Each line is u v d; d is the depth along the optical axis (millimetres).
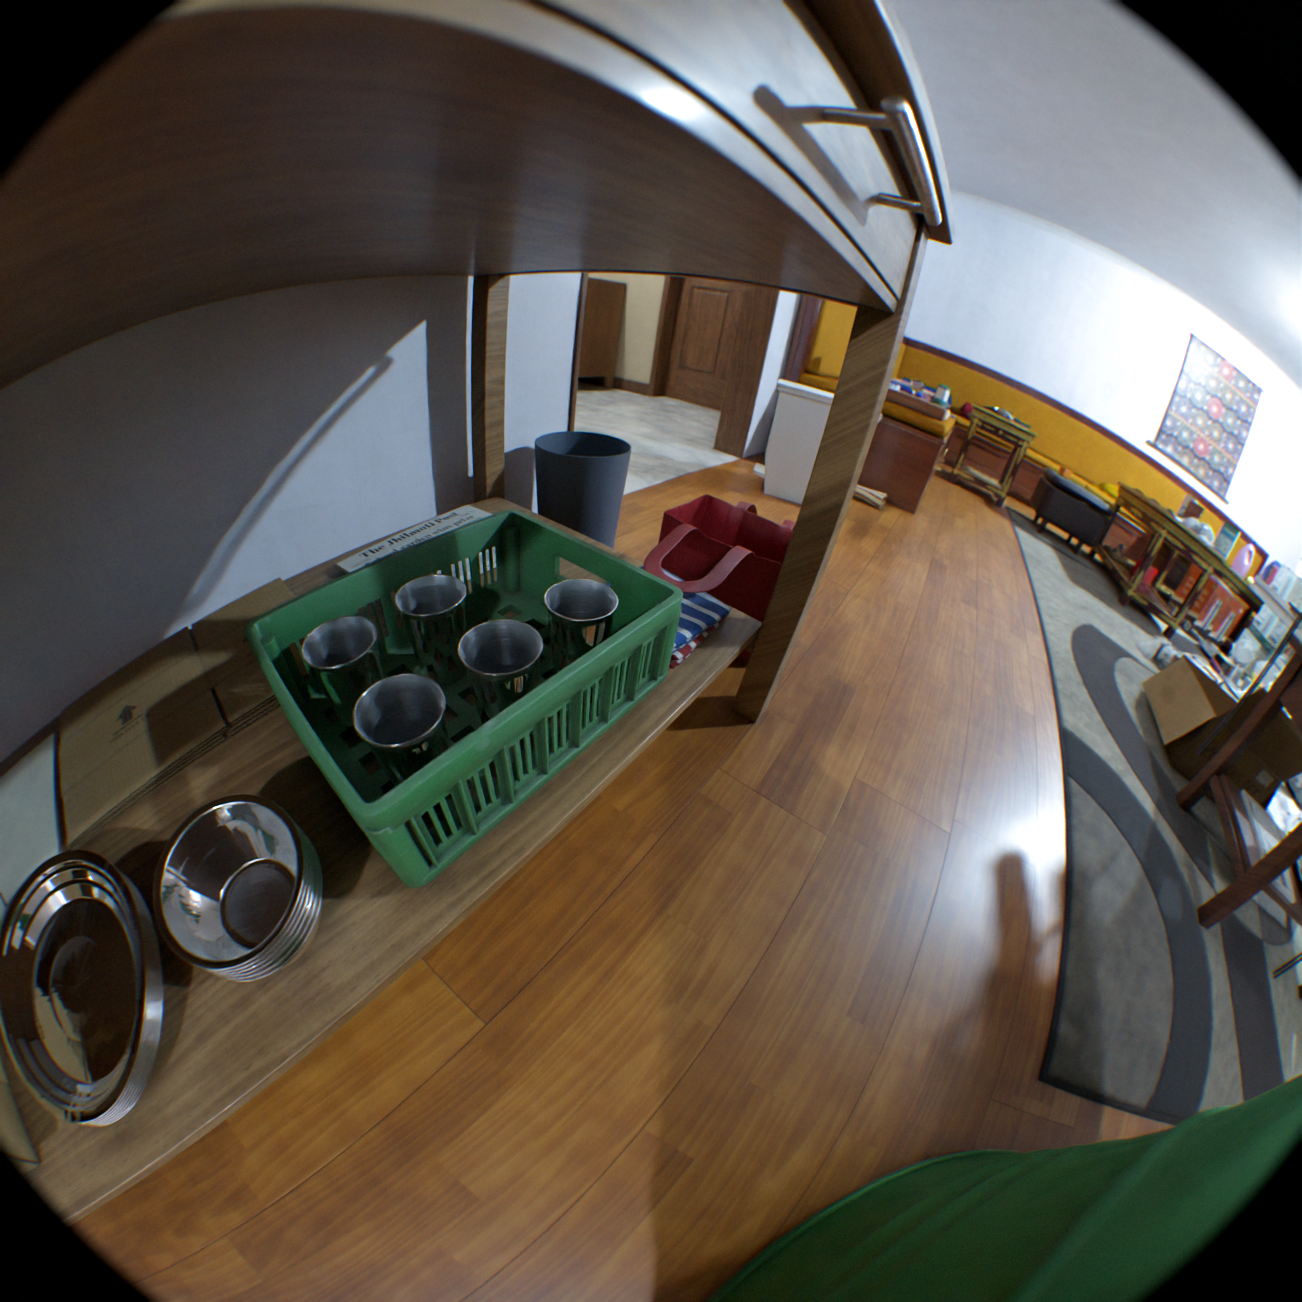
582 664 366
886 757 732
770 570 752
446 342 704
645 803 615
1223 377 1482
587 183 146
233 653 453
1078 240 1847
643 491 1484
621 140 95
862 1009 418
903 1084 341
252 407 486
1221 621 1580
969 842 608
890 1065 361
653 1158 286
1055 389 2833
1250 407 1371
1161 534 1421
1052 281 2282
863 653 955
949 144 1574
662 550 714
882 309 353
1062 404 2806
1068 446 2945
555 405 1015
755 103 86
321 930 277
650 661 516
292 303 442
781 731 750
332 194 114
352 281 495
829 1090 344
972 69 667
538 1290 152
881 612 1107
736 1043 388
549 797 414
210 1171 131
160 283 143
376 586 451
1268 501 1580
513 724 321
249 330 413
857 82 105
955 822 637
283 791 358
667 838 578
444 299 644
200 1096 135
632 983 432
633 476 1584
